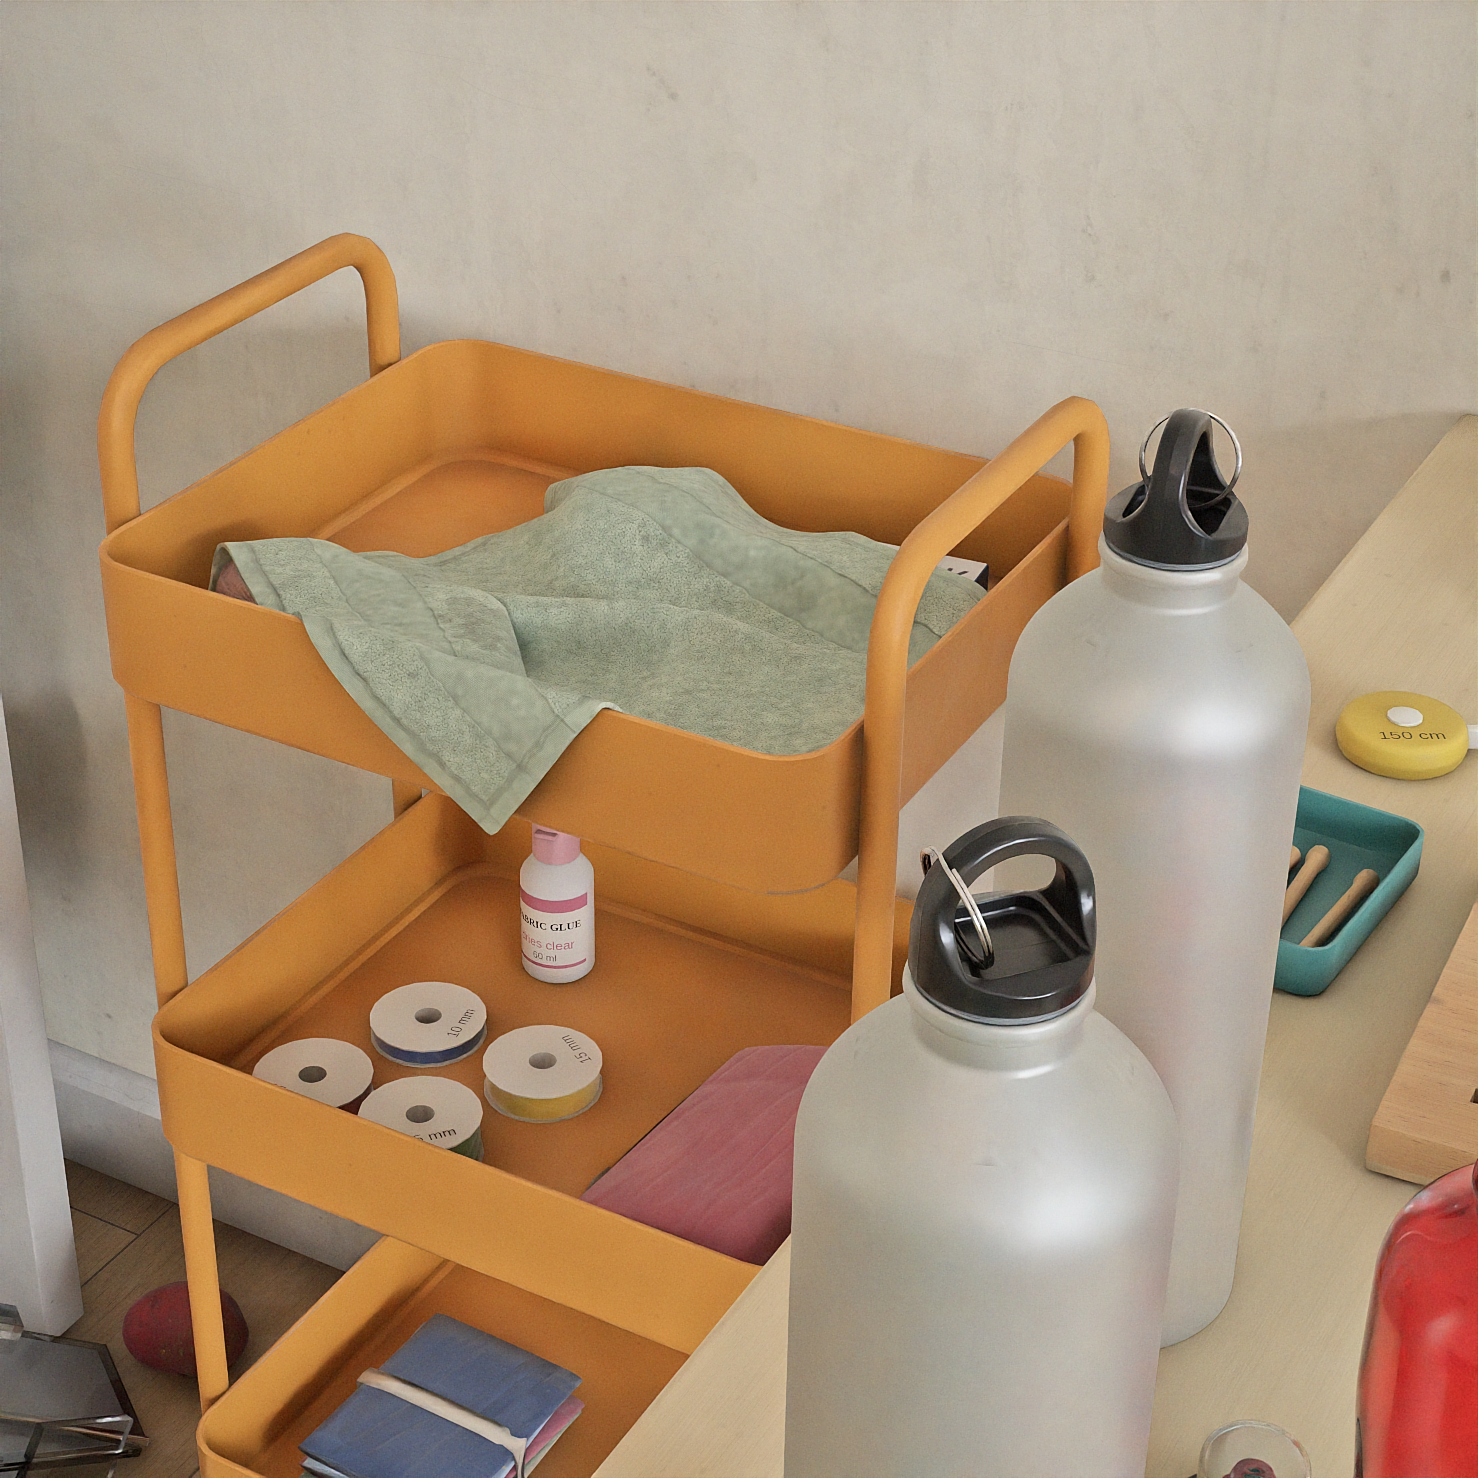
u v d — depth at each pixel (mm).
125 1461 1964
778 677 1415
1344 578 1253
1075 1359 574
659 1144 1548
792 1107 1542
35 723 2053
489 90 1615
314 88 1675
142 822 1527
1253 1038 789
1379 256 1400
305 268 1513
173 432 1856
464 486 1634
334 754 1371
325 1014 1682
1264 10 1374
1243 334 1455
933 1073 565
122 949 2120
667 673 1425
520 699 1286
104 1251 2150
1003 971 562
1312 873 1031
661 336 1633
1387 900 1012
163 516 1449
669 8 1534
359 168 1685
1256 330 1450
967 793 1671
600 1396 1836
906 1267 563
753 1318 839
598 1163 1567
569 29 1571
